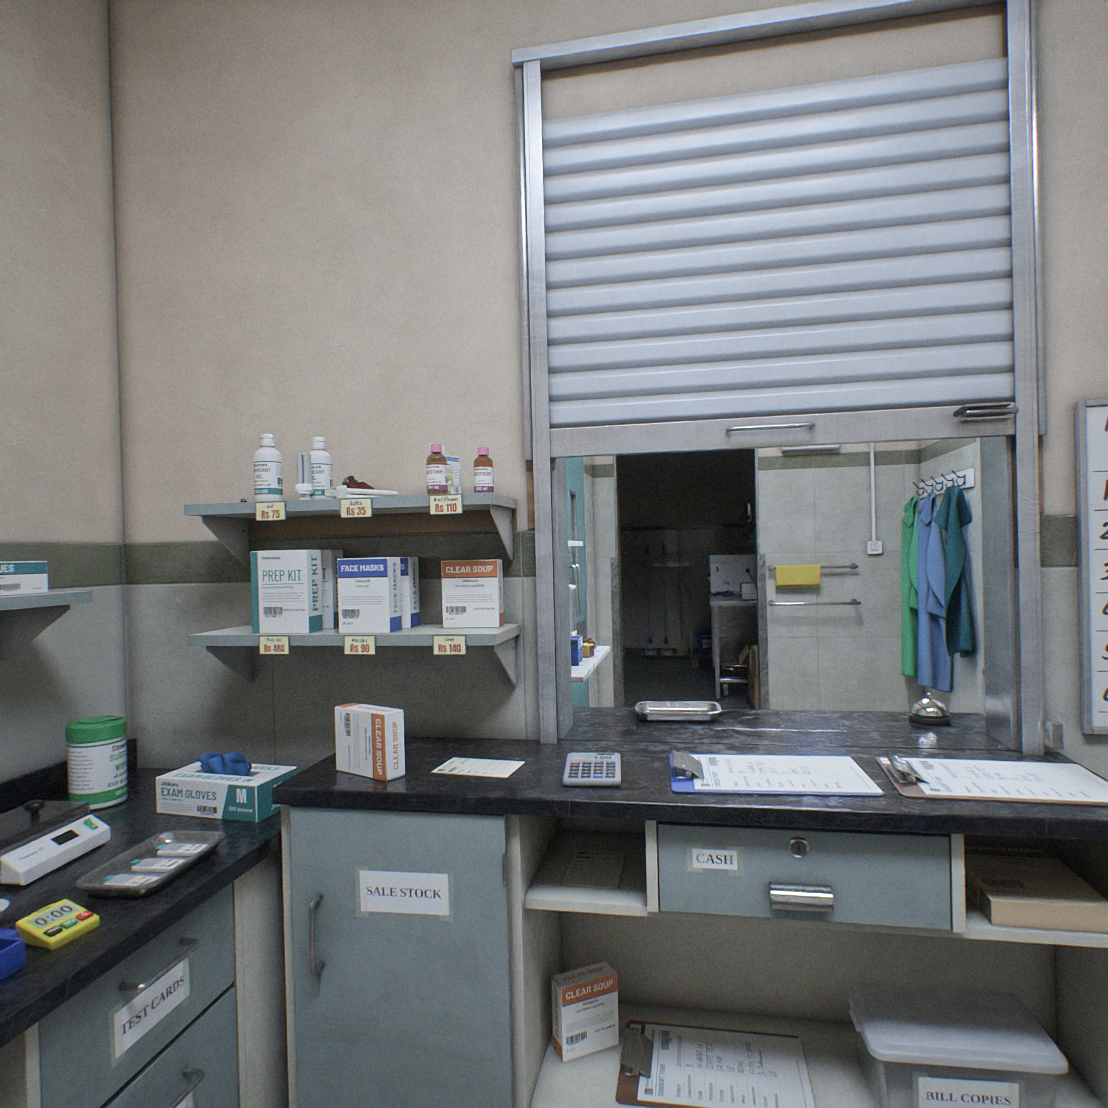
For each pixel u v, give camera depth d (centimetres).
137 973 104.9
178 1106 112.4
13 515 152.1
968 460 425.5
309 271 171.7
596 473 561.2
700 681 762.2
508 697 163.3
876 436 145.3
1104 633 139.7
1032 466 139.5
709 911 121.0
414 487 167.4
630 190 154.8
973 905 122.1
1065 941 112.8
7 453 151.1
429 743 160.4
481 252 163.8
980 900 119.9
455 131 164.6
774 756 142.3
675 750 150.0
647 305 154.5
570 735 163.9
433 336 166.2
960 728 161.5
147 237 179.6
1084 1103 126.5
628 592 962.3
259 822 140.5
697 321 152.0
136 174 180.0
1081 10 141.0
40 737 156.4
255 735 175.0
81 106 171.7
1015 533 143.7
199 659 177.6
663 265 153.1
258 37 173.4
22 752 152.2
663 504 953.1
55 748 160.0
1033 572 139.6
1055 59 142.0
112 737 151.7
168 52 177.9
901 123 144.3
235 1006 126.6
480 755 149.9
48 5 163.4
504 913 125.1
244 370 175.1
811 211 147.5
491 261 163.4
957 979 145.6
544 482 157.2
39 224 159.8
